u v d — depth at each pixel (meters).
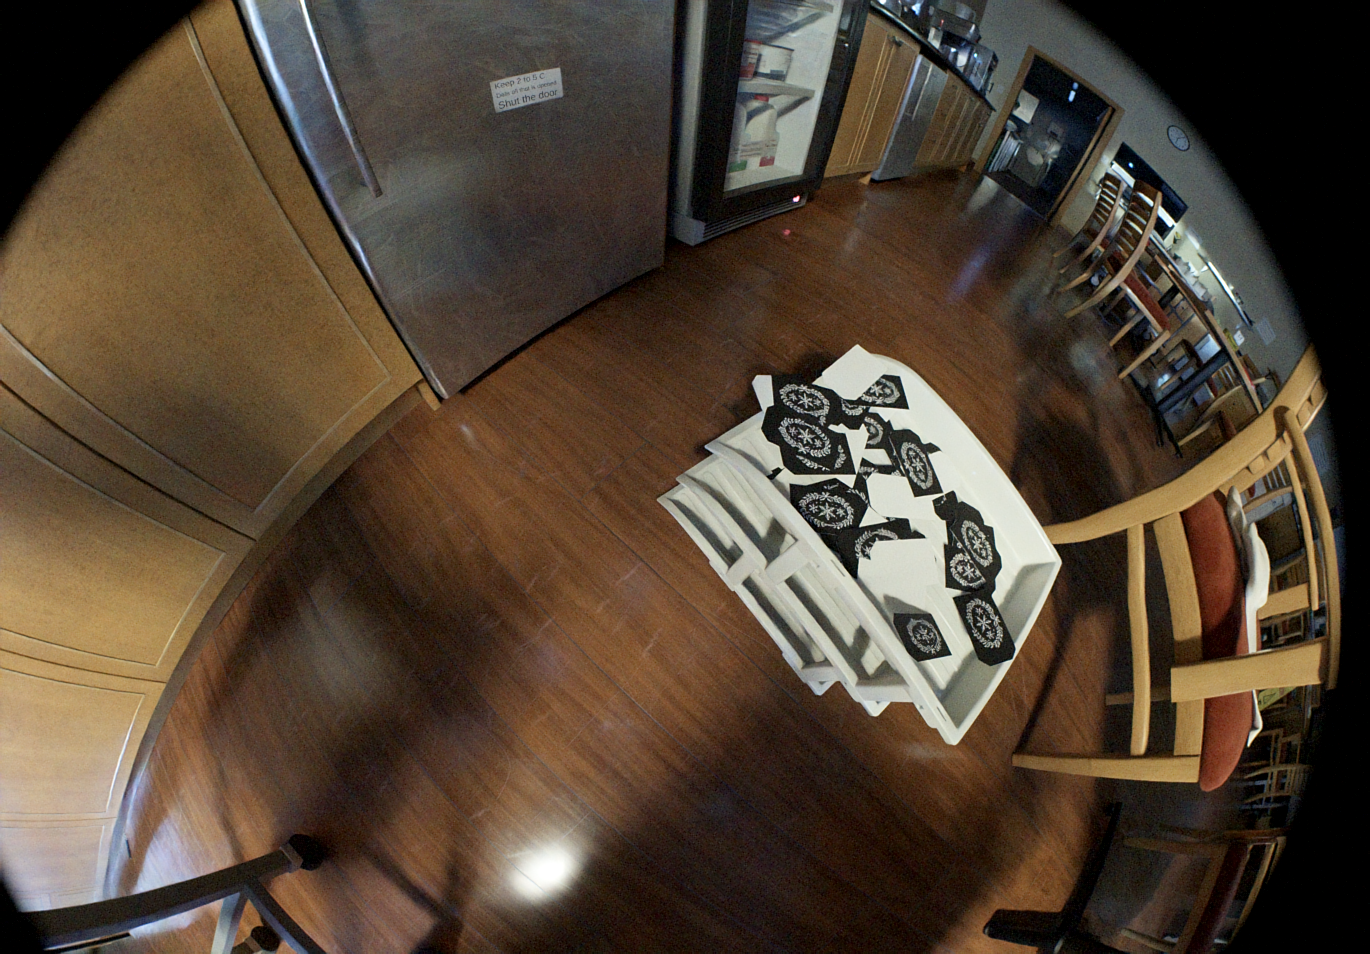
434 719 0.530
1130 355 0.996
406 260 0.385
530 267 0.547
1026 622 0.291
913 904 0.414
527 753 0.519
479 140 0.299
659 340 0.738
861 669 0.437
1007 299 0.911
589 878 0.461
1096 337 0.959
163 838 0.374
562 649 0.564
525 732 0.528
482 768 0.511
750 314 0.768
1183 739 0.133
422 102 0.205
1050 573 0.307
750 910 0.439
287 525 0.613
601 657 0.561
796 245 0.881
